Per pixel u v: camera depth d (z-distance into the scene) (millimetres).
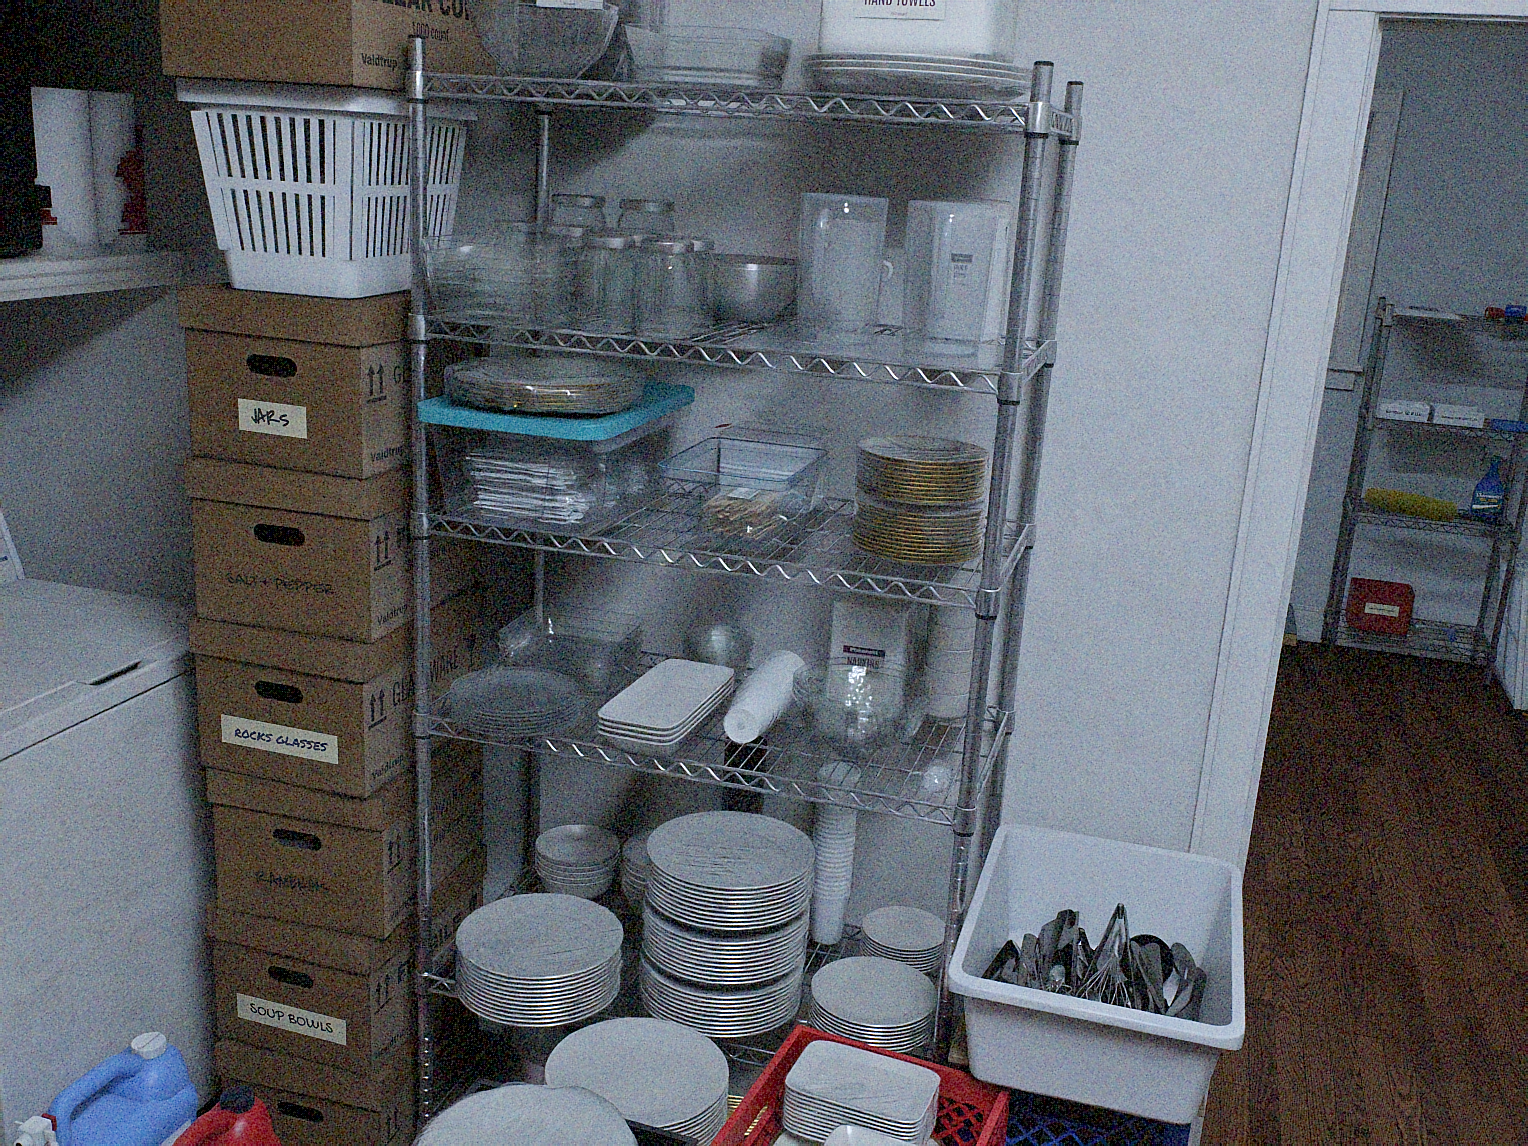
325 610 2292
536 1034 2673
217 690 2387
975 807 2140
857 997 2399
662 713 2331
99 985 2424
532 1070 2603
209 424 2276
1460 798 4591
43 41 2814
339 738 2339
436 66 2212
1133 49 2275
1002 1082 2076
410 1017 2608
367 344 2164
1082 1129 2224
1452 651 5922
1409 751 4949
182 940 2622
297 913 2468
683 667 2475
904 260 2457
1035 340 2369
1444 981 3524
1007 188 2381
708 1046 2259
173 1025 2631
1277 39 2216
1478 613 5868
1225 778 2513
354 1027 2488
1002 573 2133
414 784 2466
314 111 2094
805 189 2474
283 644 2317
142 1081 2371
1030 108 1862
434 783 2542
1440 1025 3337
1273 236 2287
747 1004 2319
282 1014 2529
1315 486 5921
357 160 2118
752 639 2712
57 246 2597
